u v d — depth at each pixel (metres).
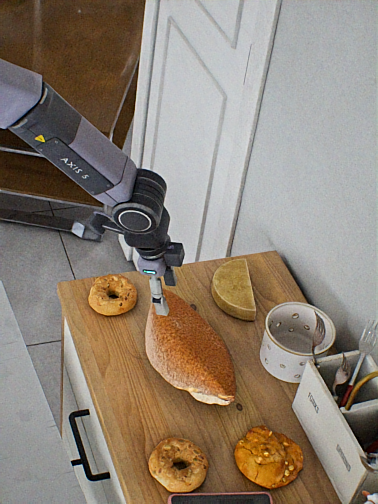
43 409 1.326
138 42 2.916
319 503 1.174
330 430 1.185
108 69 2.744
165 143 2.209
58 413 2.208
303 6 1.386
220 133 1.829
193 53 1.899
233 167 1.749
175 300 1.361
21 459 1.248
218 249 1.898
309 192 1.465
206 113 1.895
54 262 2.652
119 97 2.617
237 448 1.212
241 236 1.790
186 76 1.987
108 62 2.780
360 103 1.262
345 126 1.315
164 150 2.225
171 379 1.250
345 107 1.306
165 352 1.259
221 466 1.205
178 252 1.044
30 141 0.882
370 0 1.191
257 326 1.431
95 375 1.305
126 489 1.156
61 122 0.872
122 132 2.969
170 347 1.255
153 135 2.300
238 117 1.688
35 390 1.352
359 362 1.248
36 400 1.337
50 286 2.568
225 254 1.863
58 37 2.877
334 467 1.187
